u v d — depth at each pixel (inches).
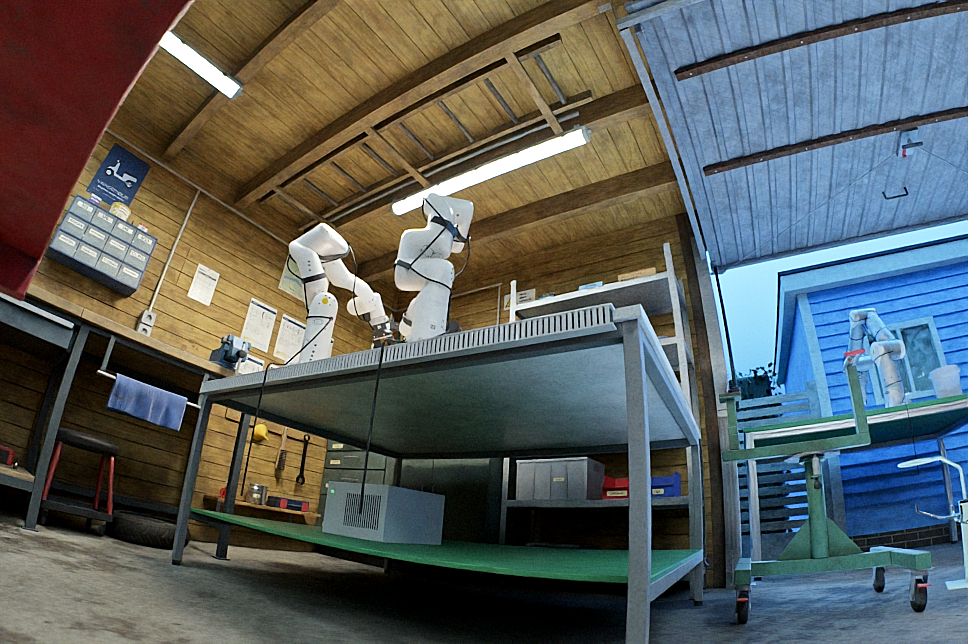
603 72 77.47
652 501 75.00
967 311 102.91
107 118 8.15
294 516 111.62
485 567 32.67
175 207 97.10
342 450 119.60
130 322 84.84
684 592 73.30
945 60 44.90
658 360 39.01
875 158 67.39
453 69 73.50
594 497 87.64
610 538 92.30
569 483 86.95
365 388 54.90
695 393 93.24
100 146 81.18
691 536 68.63
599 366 42.25
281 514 108.47
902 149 62.24
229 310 106.95
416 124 93.93
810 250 96.12
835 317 131.98
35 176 9.72
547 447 82.21
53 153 8.97
